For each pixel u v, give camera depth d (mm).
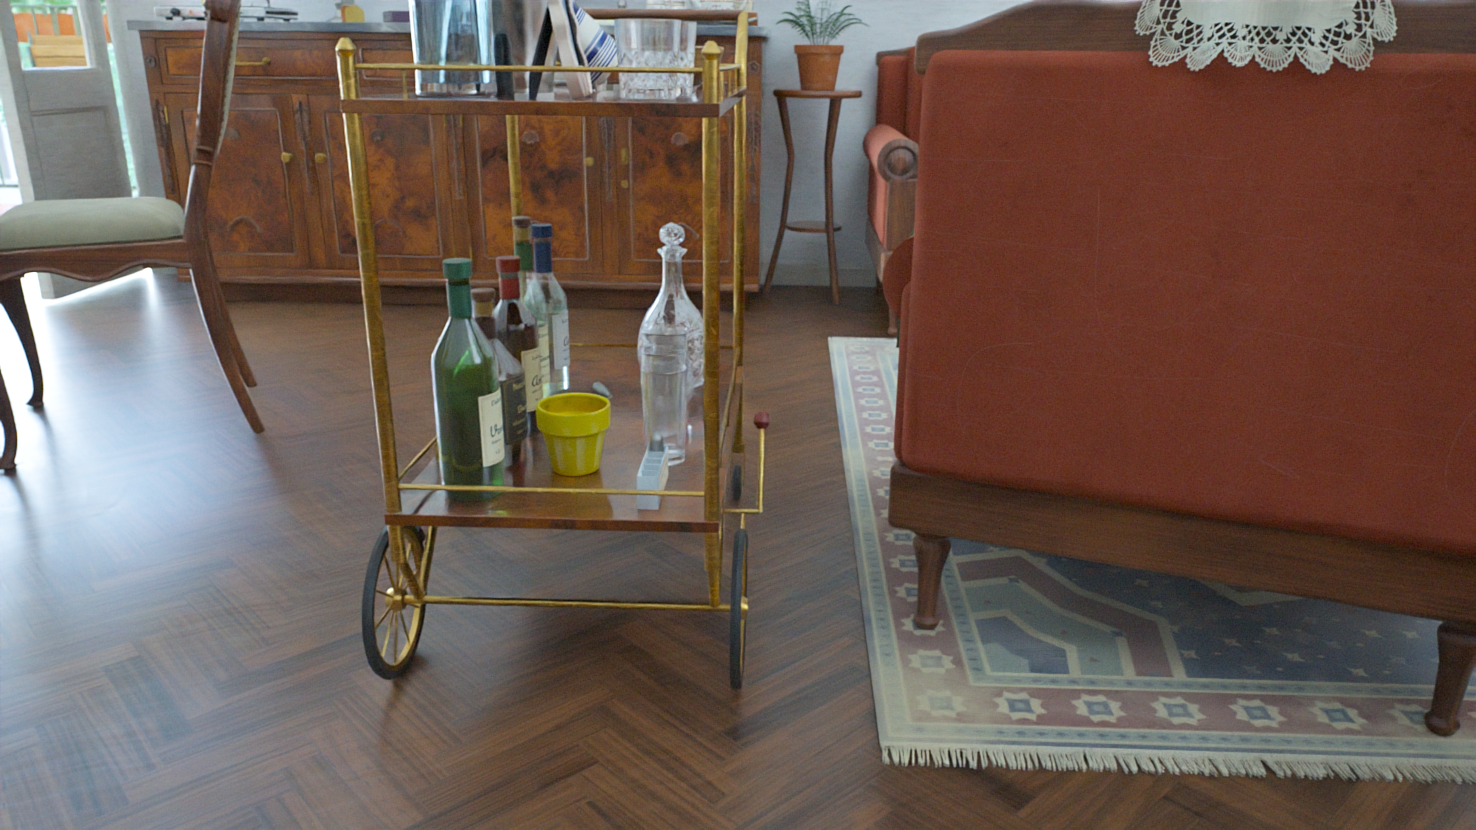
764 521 2012
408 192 3550
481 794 1263
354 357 3066
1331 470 1268
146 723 1389
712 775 1300
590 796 1261
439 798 1255
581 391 1874
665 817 1228
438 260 3623
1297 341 1241
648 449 1478
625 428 1690
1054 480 1400
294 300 3734
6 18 3387
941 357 1409
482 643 1586
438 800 1252
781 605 1705
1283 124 1183
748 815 1232
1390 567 1312
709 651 1571
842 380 2876
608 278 3620
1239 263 1240
